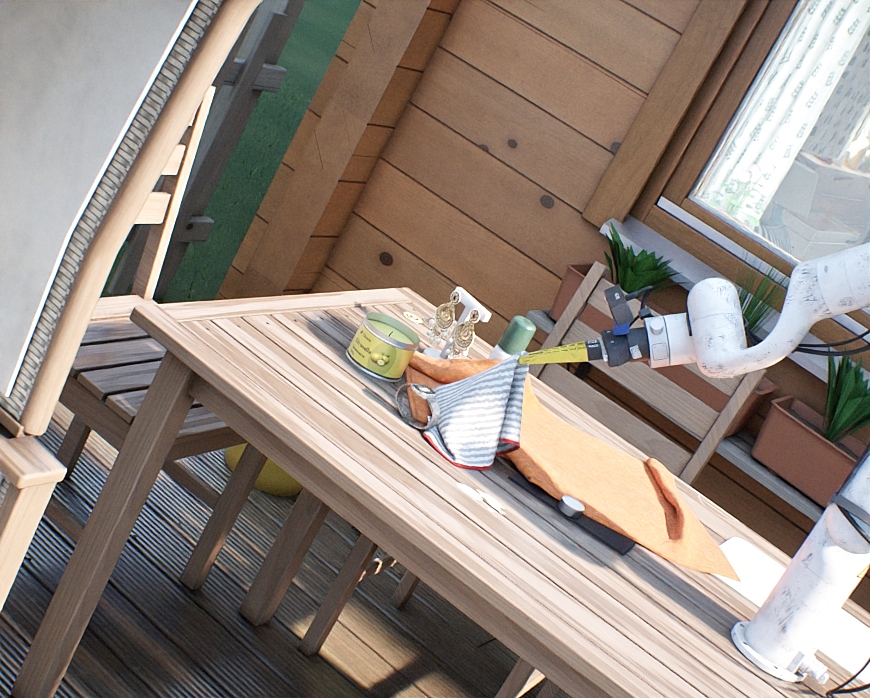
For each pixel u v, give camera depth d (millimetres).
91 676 2496
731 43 3546
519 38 3803
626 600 2000
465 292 2470
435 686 3015
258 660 2793
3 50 1788
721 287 2074
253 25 3902
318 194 3965
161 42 1660
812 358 3413
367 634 3075
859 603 3424
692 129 3607
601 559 2086
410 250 3994
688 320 2115
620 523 2220
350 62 3897
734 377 2933
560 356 2168
